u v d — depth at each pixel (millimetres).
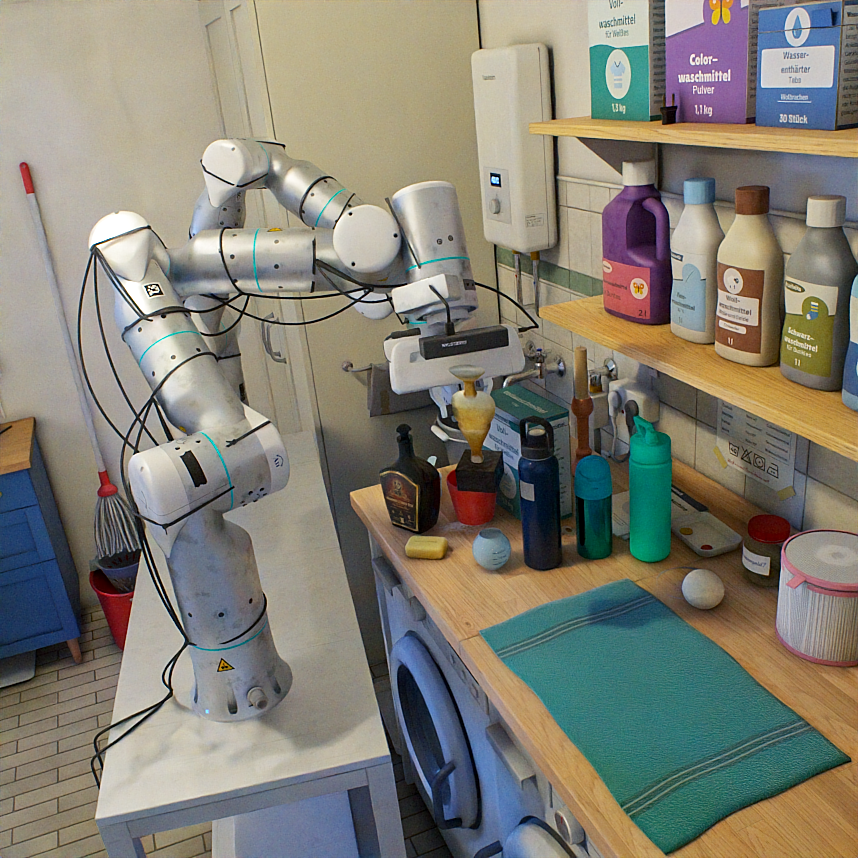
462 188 2347
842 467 1393
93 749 2524
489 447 1783
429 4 2147
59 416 2978
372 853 1833
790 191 1365
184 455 1131
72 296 2862
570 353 2175
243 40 2154
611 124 1389
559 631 1393
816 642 1248
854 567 1227
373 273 1247
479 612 1470
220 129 2764
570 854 1291
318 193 1640
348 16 2084
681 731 1161
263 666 1265
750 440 1595
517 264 2233
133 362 3013
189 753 1199
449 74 2227
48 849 2187
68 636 2829
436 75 2215
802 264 1165
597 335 1541
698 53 1233
